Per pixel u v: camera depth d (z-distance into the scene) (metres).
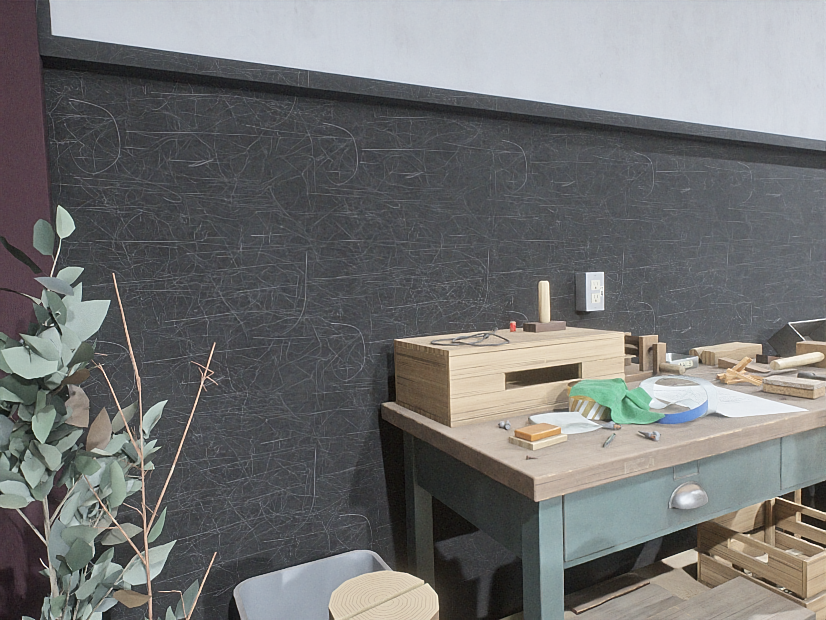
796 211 2.154
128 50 1.088
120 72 1.118
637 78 1.711
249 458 1.261
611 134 1.712
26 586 1.038
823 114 2.158
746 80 1.943
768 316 2.100
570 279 1.661
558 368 1.540
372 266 1.376
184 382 1.193
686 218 1.877
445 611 1.509
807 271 2.201
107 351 1.126
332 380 1.341
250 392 1.256
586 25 1.613
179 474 1.196
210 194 1.202
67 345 0.601
